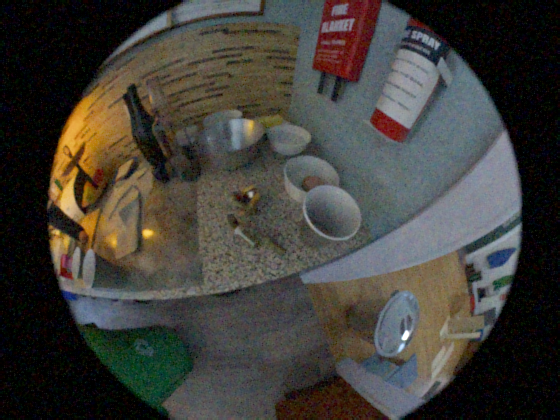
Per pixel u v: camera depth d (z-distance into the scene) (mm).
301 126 491
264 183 339
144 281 182
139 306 664
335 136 334
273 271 242
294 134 398
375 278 1095
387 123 129
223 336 751
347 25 71
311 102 369
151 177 318
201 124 452
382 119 132
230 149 393
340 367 600
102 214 220
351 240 287
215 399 334
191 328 726
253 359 677
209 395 350
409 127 115
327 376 599
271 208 306
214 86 333
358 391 289
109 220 219
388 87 96
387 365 564
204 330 745
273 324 861
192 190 309
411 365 313
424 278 1080
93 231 172
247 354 696
